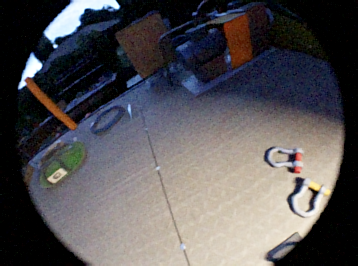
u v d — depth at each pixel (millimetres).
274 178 402
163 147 674
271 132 507
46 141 3115
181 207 454
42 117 5056
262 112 585
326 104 478
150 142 736
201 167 526
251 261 290
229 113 656
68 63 5606
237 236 342
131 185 594
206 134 625
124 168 680
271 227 324
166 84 1147
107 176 688
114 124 1031
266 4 756
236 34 755
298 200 336
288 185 372
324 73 579
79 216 579
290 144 447
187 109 805
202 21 2934
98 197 616
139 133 829
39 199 786
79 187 713
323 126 432
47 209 689
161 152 657
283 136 477
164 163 606
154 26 996
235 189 428
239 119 609
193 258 343
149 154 679
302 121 481
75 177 787
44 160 790
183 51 761
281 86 640
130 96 1278
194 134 653
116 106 1185
